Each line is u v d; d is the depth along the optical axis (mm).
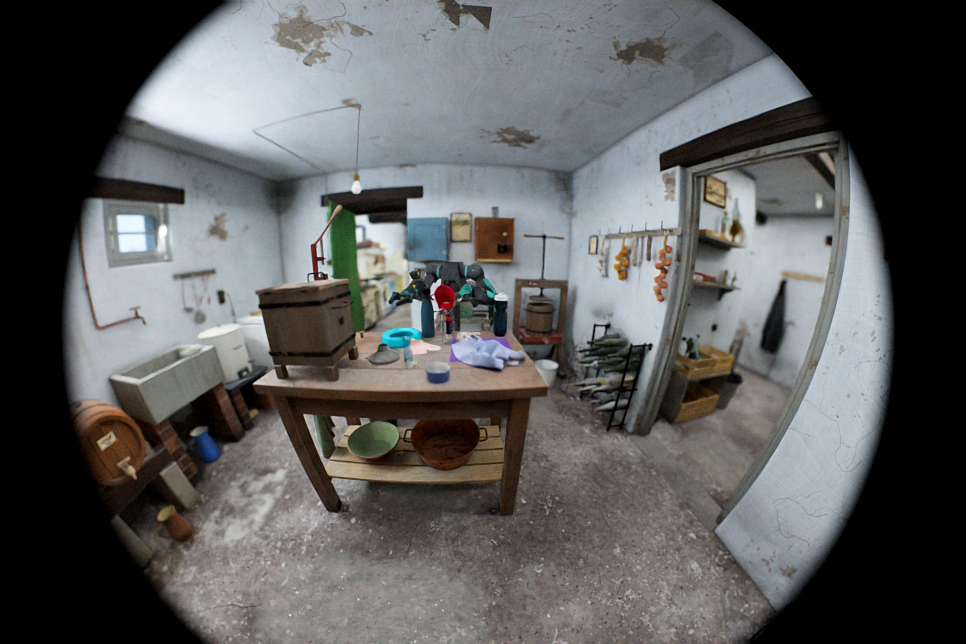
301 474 1177
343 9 426
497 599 658
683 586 552
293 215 2236
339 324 800
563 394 2214
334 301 761
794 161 796
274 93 775
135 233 693
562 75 877
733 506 711
